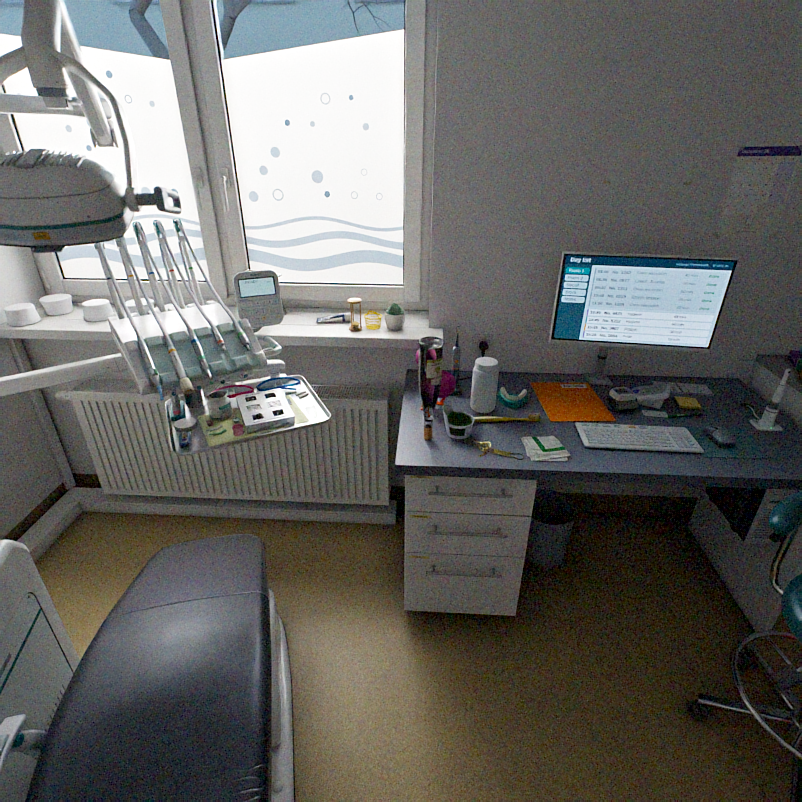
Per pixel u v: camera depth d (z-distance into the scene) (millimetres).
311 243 2165
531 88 1661
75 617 1927
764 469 1528
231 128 1972
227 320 1579
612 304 1693
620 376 2111
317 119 1940
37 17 856
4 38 1873
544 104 1680
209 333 1457
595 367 2060
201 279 2269
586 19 1567
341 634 1866
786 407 1872
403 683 1701
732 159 1725
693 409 1860
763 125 1673
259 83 1895
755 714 1380
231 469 2275
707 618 1935
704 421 1783
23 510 2252
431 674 1730
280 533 2335
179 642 1326
